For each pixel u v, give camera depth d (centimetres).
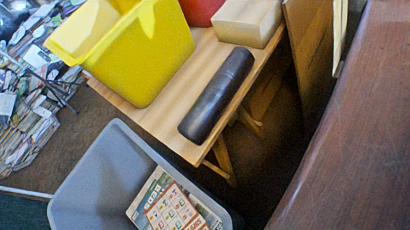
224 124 38.3
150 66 42.6
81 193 64.1
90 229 60.2
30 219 58.2
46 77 183.9
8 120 149.6
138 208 77.6
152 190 79.6
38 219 61.0
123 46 35.2
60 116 175.0
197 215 63.3
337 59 89.0
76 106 171.0
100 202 72.2
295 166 77.2
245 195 79.0
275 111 93.5
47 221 63.4
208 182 88.1
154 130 43.2
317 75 68.1
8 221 50.9
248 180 81.8
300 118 86.7
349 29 100.6
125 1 56.3
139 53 38.8
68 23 53.4
